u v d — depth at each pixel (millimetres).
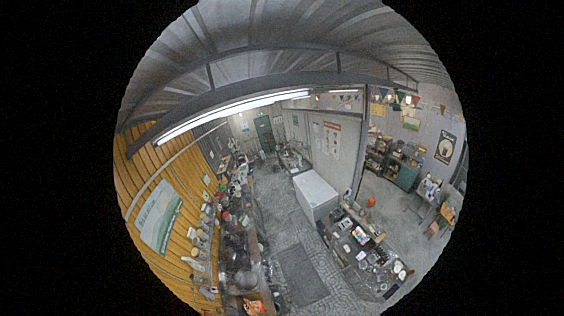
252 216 1807
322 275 1316
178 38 144
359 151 1237
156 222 473
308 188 2173
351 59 918
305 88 649
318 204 1796
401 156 2339
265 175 4301
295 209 2724
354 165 1373
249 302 622
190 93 824
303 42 529
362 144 1160
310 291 1094
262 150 5541
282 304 860
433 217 1145
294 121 3025
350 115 1184
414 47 251
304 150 3036
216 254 1105
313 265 1511
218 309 330
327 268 1408
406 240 1215
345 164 1576
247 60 680
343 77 731
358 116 1079
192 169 1417
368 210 2187
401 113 2077
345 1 139
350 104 3742
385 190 2486
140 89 187
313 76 660
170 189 836
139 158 471
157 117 808
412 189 2125
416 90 1320
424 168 1753
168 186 817
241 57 600
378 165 3138
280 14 257
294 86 621
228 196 1998
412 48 282
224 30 264
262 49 489
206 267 633
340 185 1866
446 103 710
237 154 4951
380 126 2890
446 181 1045
